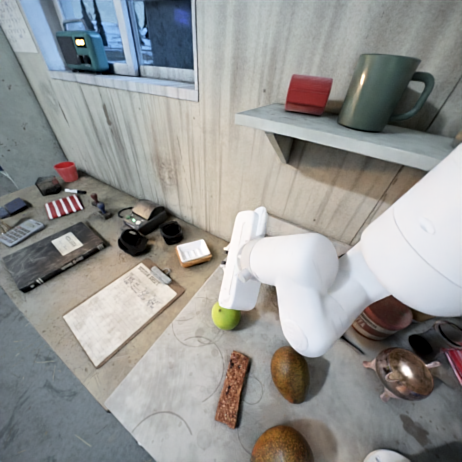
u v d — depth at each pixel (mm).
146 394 347
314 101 342
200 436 311
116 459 831
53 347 514
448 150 266
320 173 504
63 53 782
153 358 391
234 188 683
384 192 453
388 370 343
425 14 283
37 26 759
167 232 874
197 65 505
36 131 1099
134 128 772
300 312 220
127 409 329
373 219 499
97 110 829
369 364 400
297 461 248
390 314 407
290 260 220
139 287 668
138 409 331
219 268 576
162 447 299
